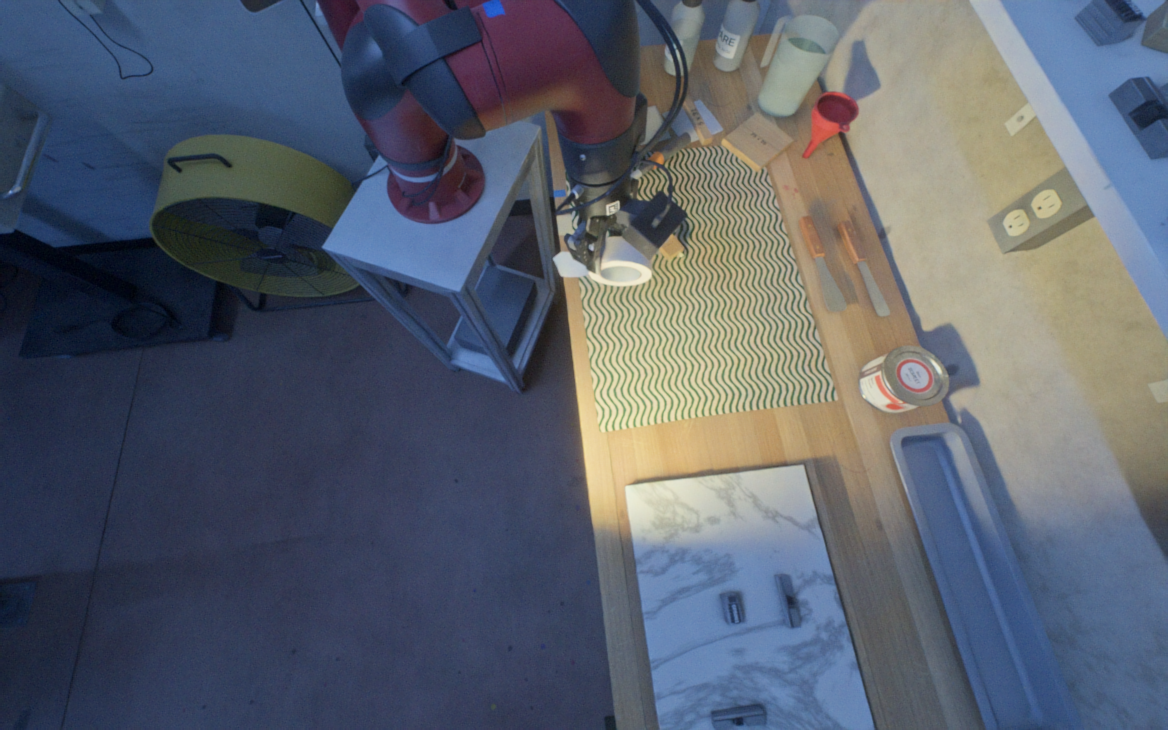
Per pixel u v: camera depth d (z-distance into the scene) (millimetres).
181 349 1743
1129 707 549
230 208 1215
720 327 800
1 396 1689
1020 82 384
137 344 1623
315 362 1720
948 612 618
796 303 814
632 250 614
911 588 663
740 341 791
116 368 1721
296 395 1678
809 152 904
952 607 619
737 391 762
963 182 691
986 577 662
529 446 1607
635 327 801
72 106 1238
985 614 648
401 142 706
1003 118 620
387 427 1635
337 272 1577
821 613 631
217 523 1533
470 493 1556
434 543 1505
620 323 805
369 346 1739
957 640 607
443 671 1385
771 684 605
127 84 1197
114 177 1488
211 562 1494
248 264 1572
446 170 818
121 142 1364
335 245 867
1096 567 568
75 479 1587
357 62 553
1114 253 514
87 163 1423
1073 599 600
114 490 1573
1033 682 613
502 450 1603
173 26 1076
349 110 1349
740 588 643
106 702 1369
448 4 381
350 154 1509
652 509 679
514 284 1539
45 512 1551
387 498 1554
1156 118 334
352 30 551
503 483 1566
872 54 847
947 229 728
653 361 779
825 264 831
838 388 763
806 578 646
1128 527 530
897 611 653
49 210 1595
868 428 740
